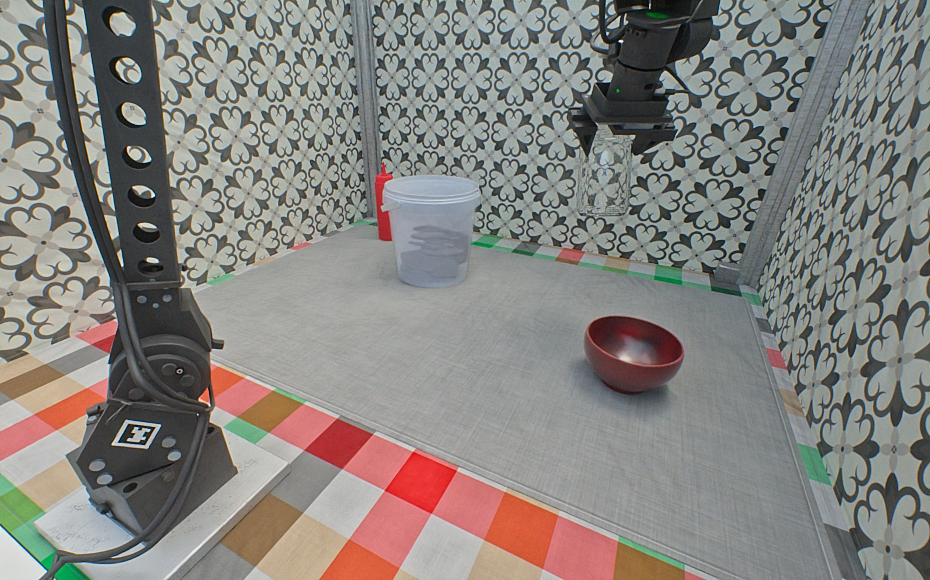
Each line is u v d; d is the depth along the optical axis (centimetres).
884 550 35.0
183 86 73.8
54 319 64.5
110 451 32.4
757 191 85.4
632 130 53.4
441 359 63.5
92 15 24.1
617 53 50.6
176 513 32.1
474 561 36.8
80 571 35.3
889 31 57.0
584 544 38.4
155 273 31.5
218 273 88.1
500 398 55.8
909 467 34.5
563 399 55.9
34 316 62.2
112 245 28.1
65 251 63.8
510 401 55.4
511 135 103.5
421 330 70.8
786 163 78.4
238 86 82.9
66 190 62.3
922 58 47.4
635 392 56.8
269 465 43.6
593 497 42.7
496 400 55.5
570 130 96.8
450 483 43.9
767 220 83.4
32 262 60.6
